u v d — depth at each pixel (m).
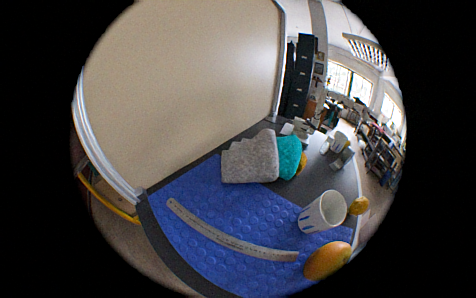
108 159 0.091
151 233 0.097
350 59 1.803
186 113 0.229
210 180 0.250
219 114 0.318
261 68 0.380
